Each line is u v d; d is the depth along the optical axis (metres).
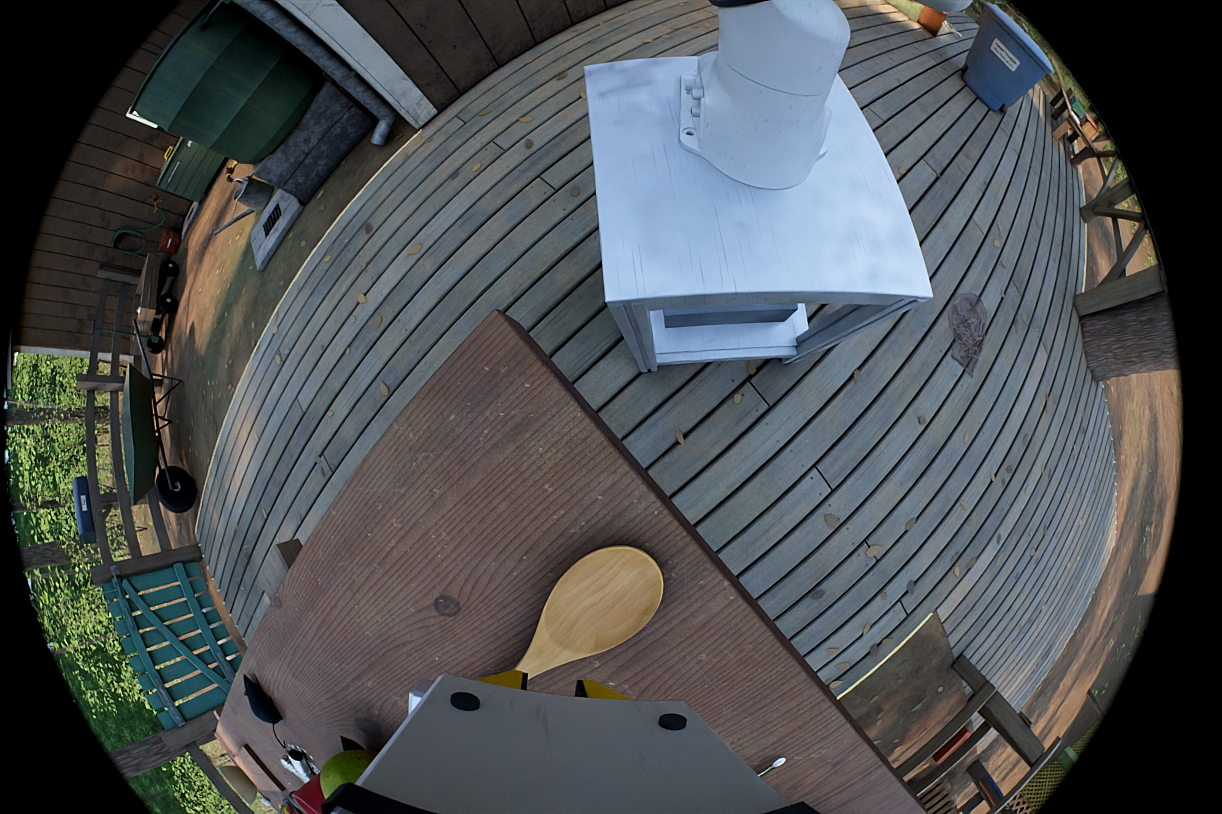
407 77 0.821
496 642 0.189
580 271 0.973
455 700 0.057
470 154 1.046
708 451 0.914
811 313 0.863
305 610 0.223
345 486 0.208
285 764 0.240
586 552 0.179
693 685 0.168
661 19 0.913
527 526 0.185
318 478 1.159
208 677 0.957
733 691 0.164
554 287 0.986
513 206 1.012
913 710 0.733
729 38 0.174
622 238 0.366
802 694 0.156
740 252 0.344
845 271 0.322
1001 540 0.695
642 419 0.948
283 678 0.243
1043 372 0.644
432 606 0.196
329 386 1.144
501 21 0.811
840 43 0.126
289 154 0.926
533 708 0.064
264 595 1.290
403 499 0.199
